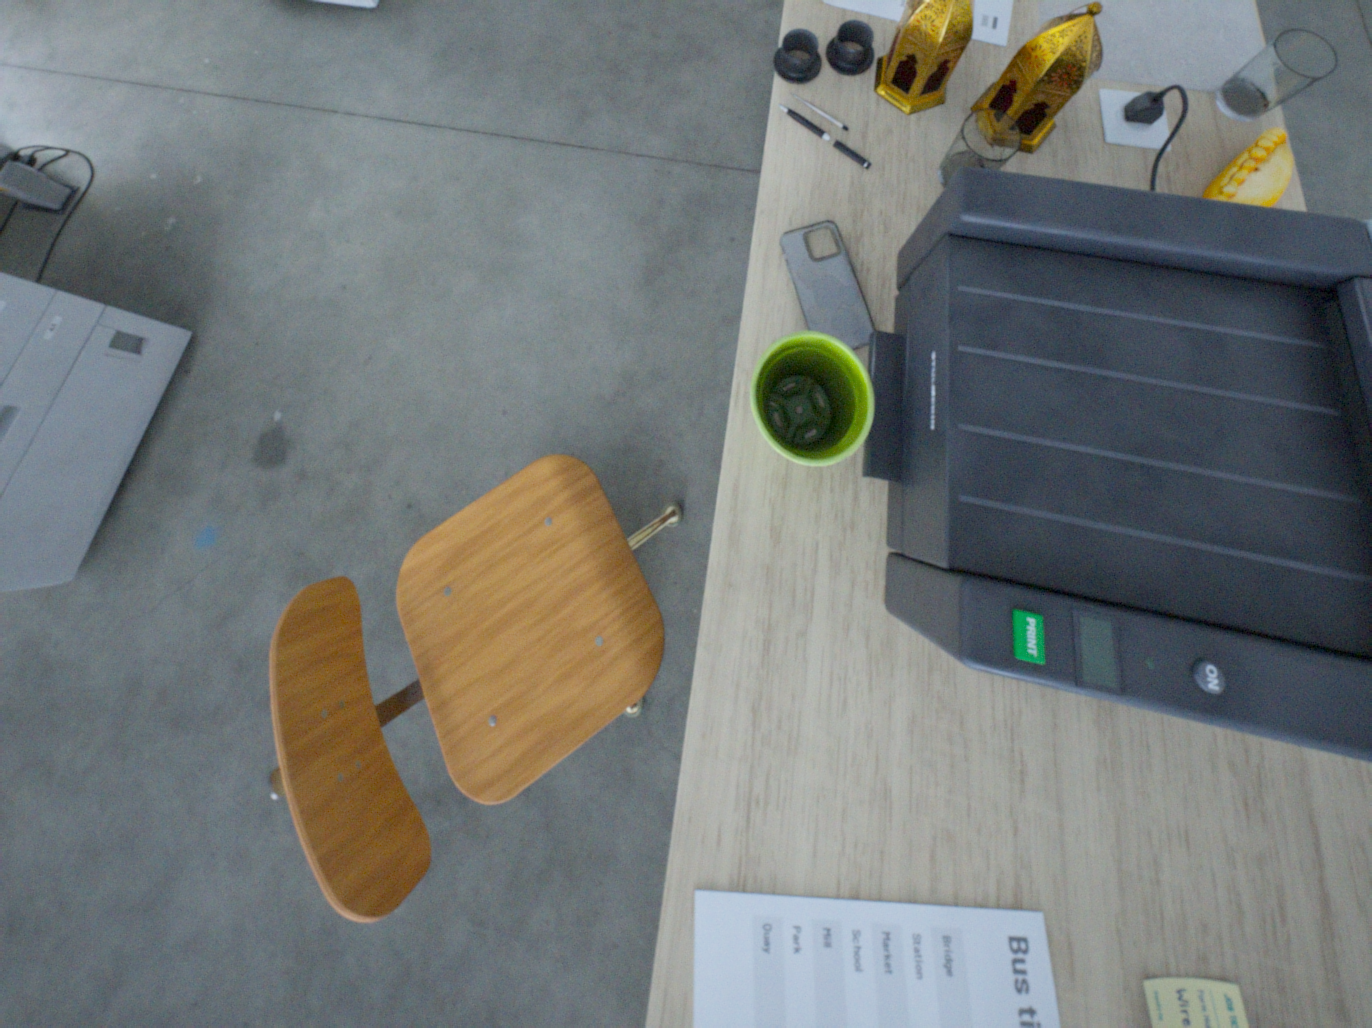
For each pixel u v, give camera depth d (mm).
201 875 1276
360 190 1906
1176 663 383
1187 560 432
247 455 1608
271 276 1807
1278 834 514
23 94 2134
